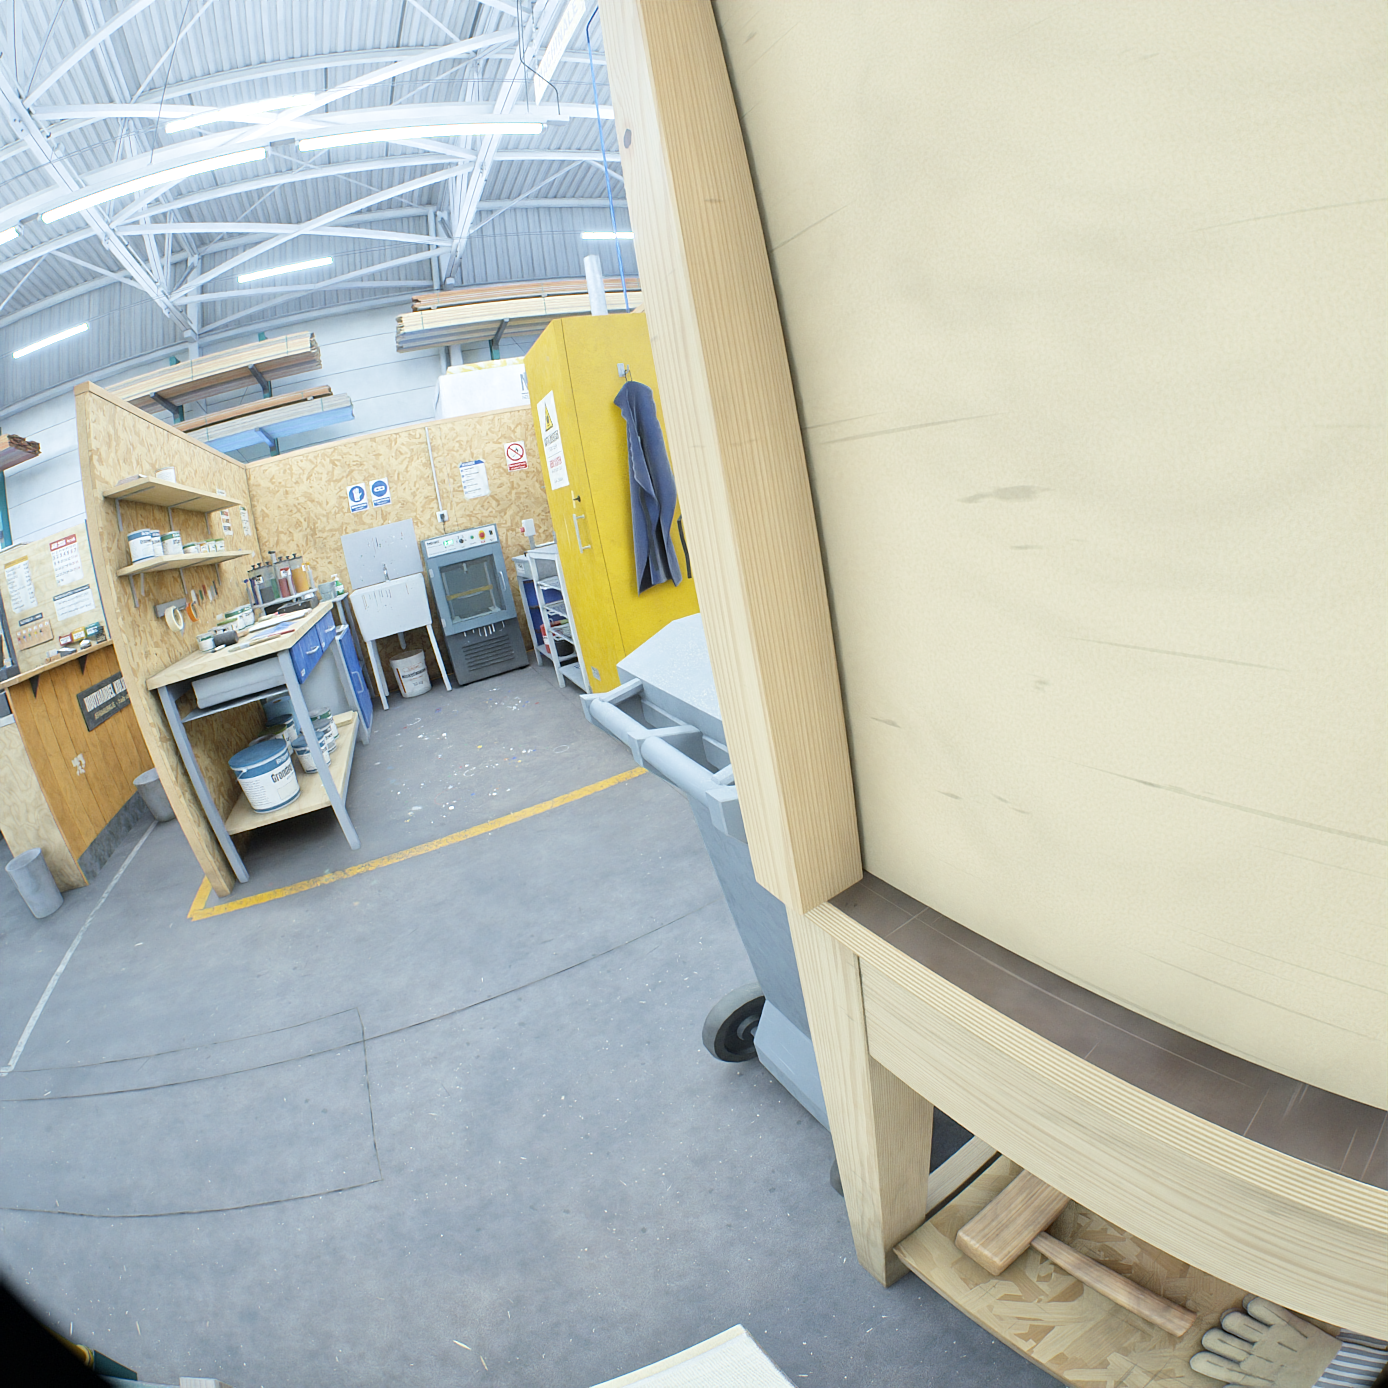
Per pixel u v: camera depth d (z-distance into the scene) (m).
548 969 1.324
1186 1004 0.148
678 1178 0.724
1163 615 0.147
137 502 1.633
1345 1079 0.087
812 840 0.281
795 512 0.259
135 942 1.217
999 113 0.137
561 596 4.578
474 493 4.545
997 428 0.180
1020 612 0.191
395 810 2.293
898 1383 0.292
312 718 2.561
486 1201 0.650
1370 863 0.094
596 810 2.152
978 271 0.167
